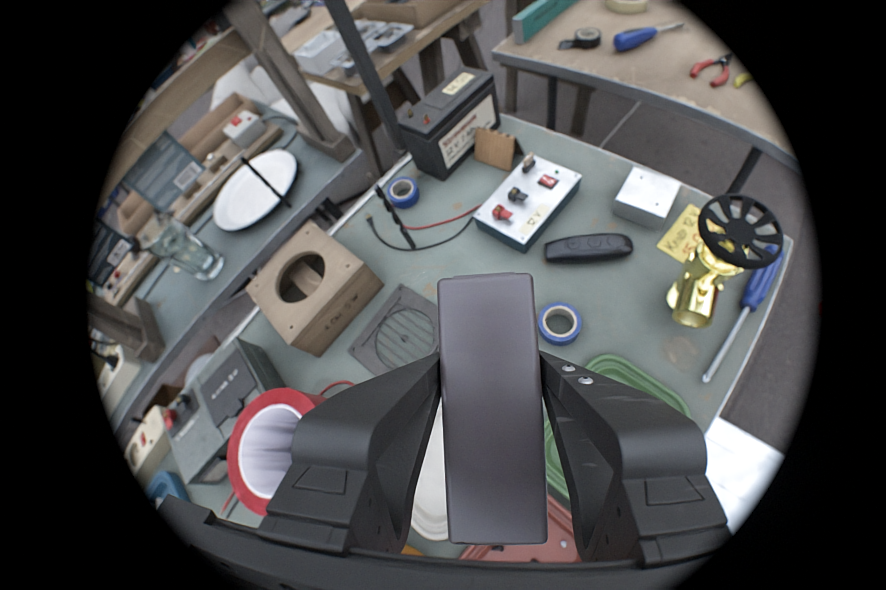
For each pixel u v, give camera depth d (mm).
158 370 498
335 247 413
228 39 393
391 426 81
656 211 363
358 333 422
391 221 493
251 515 349
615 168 436
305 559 52
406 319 413
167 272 594
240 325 480
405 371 110
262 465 295
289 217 559
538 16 560
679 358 316
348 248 491
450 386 121
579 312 364
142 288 599
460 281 125
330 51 550
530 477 113
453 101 436
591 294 369
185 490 379
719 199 231
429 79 723
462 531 113
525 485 113
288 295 464
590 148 462
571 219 418
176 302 546
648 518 54
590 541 78
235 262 546
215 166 660
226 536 54
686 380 306
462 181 493
